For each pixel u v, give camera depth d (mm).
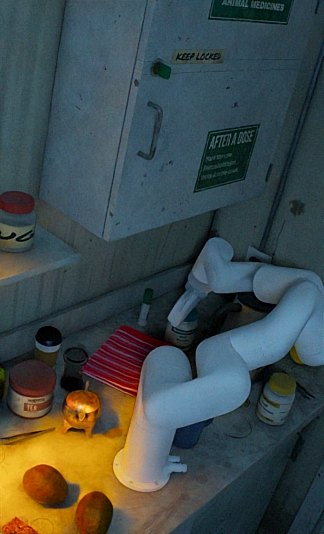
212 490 1376
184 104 1291
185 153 1375
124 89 1185
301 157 1808
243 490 1842
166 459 1340
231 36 1298
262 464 1859
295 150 1815
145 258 1884
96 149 1273
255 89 1461
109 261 1757
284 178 1845
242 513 1972
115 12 1152
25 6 1167
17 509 1225
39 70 1266
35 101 1298
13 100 1254
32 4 1176
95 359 1658
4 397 1483
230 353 1177
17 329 1583
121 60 1171
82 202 1339
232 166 1546
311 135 1771
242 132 1507
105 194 1288
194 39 1216
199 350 1221
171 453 1446
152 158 1297
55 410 1484
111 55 1184
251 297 1676
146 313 1833
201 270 1627
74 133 1303
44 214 1478
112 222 1299
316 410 1691
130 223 1346
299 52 1529
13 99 1253
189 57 1230
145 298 1809
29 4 1171
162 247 1925
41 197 1425
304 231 1863
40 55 1250
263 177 1693
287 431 1593
